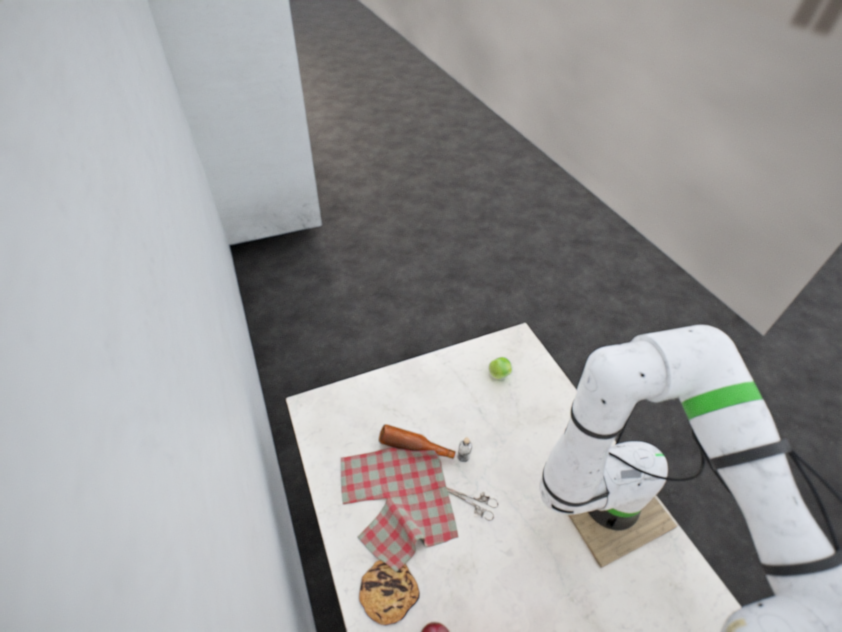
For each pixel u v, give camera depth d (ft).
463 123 15.263
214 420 2.723
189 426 2.098
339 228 10.988
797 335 9.254
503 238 11.012
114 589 1.037
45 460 0.911
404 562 3.808
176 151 4.709
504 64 14.798
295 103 8.201
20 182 1.139
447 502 4.195
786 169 8.036
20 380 0.903
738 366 2.704
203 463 2.162
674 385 2.671
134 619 1.090
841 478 7.170
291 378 7.982
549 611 3.647
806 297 10.065
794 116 7.718
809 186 7.783
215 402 2.923
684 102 9.453
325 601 5.716
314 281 9.687
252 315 8.948
